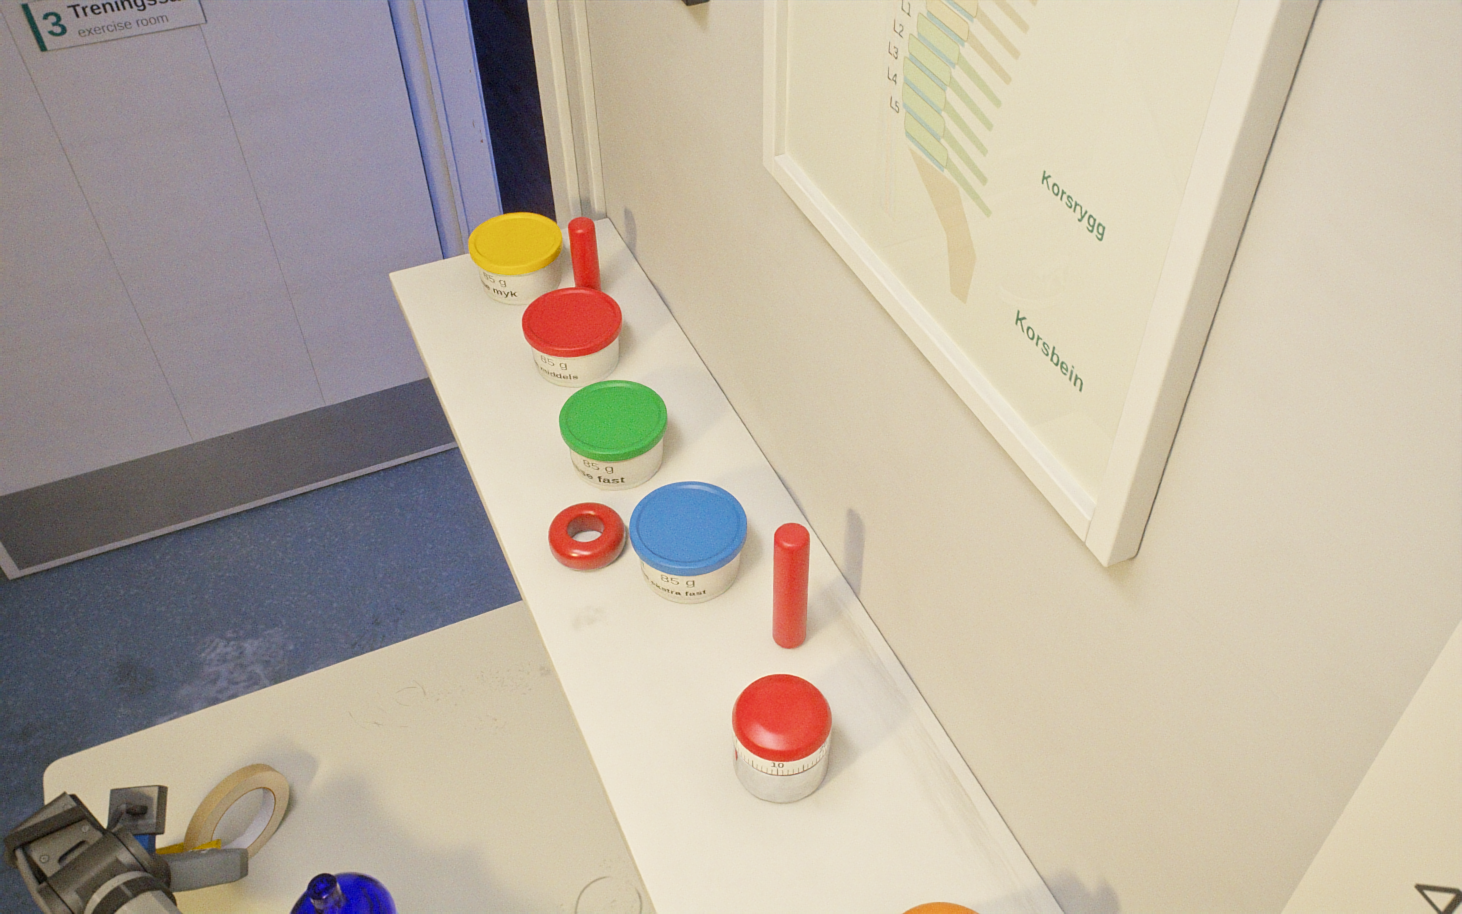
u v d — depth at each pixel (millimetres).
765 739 772
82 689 2436
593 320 1077
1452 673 421
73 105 2067
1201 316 471
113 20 2007
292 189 2311
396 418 2748
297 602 2578
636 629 905
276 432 2642
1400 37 369
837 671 878
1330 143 403
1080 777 688
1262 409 467
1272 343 452
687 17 896
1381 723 460
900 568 835
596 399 1007
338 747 1463
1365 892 495
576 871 1353
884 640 897
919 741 839
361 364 2620
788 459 979
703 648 893
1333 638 470
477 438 1044
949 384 651
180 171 2206
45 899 977
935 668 831
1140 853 652
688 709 858
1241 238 451
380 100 2270
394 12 2228
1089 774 677
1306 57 402
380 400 2699
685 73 934
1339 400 431
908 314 671
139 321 2357
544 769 1440
